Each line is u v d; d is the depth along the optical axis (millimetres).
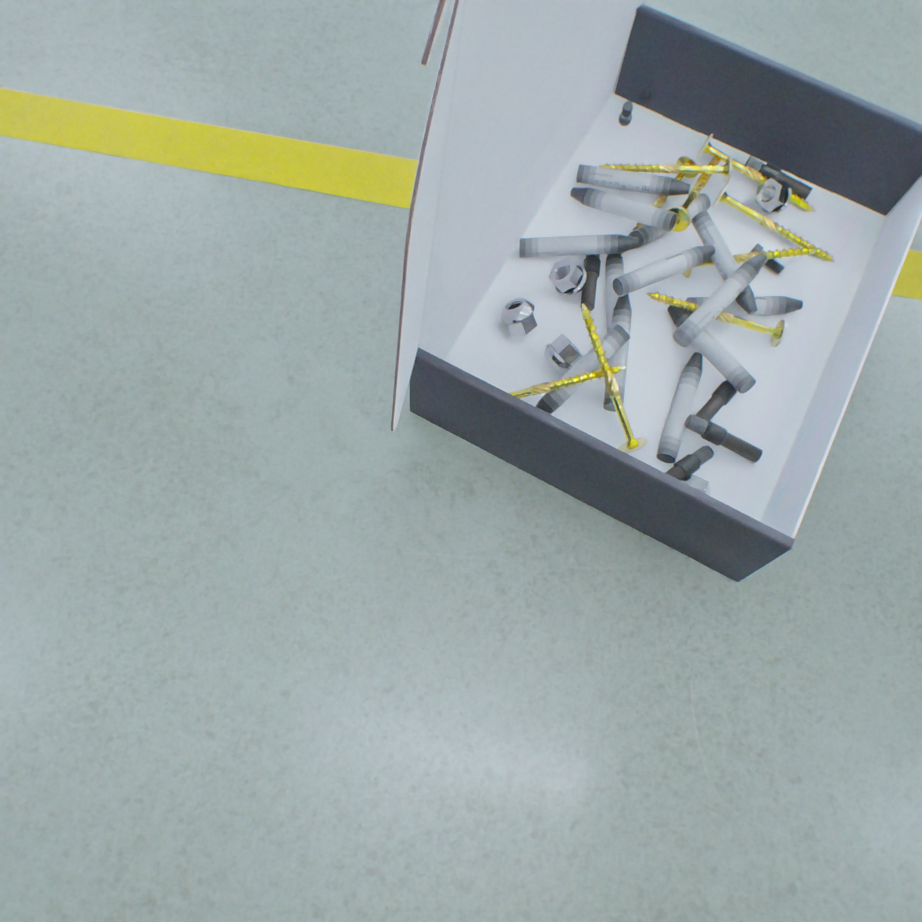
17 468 501
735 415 543
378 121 617
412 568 493
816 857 448
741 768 463
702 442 534
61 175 582
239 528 496
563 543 505
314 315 553
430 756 455
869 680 486
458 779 452
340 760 452
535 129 459
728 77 579
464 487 514
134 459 508
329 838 437
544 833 444
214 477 507
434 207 335
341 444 520
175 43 633
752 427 541
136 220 572
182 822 436
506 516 509
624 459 443
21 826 430
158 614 474
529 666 476
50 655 462
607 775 457
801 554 512
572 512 513
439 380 469
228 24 643
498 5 287
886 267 535
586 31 451
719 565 493
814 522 520
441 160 315
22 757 442
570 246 562
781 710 476
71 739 447
